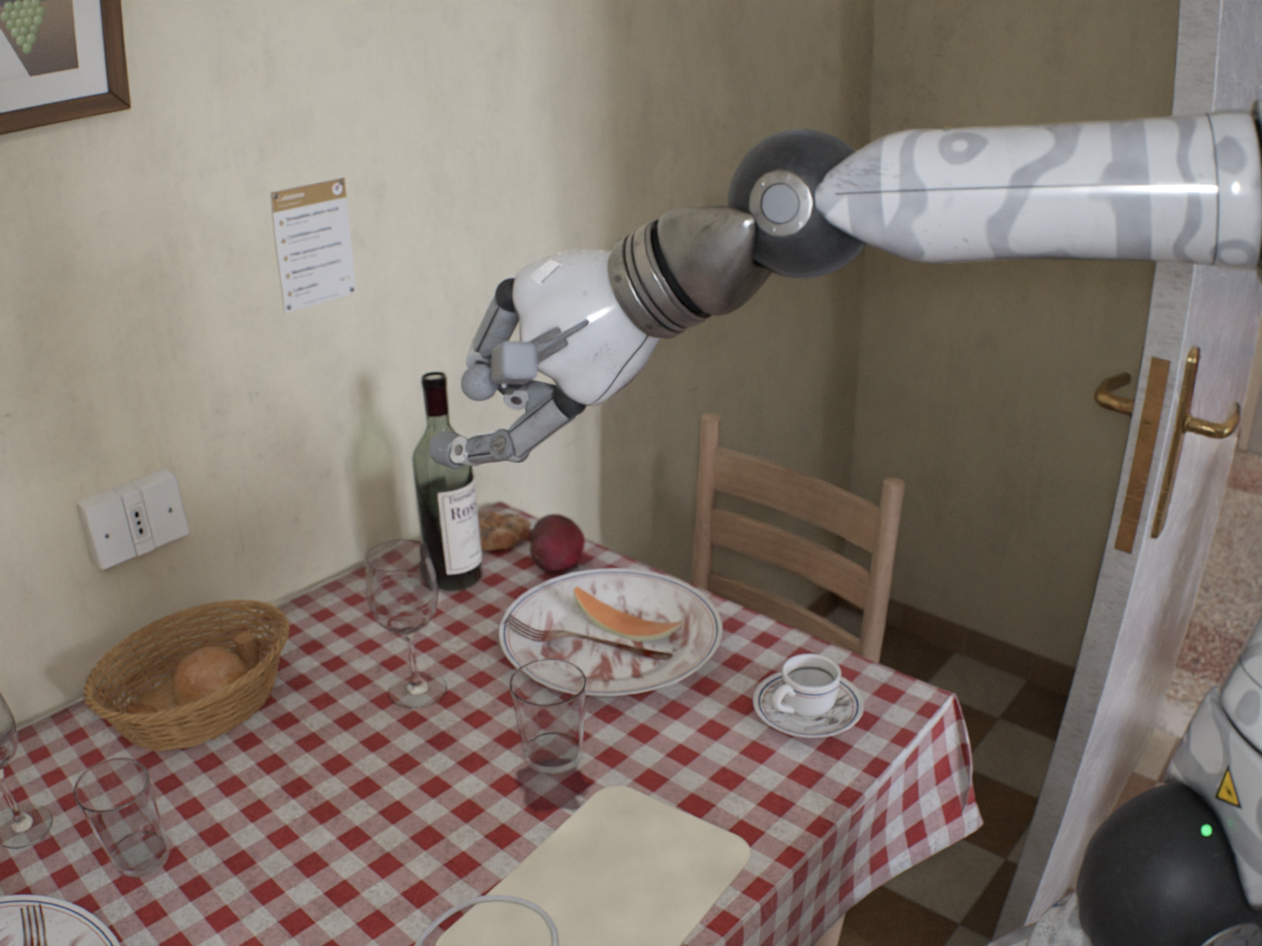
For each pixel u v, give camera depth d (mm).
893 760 958
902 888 1705
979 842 1794
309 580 1296
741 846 860
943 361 2152
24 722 1017
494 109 1309
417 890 819
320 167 1137
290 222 1126
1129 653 1222
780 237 456
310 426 1234
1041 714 2134
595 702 1062
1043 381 2001
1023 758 2005
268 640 1107
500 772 962
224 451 1147
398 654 1146
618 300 511
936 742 1027
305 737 1007
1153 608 1297
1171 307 936
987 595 2266
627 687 1054
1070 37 1702
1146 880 418
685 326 517
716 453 1492
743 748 987
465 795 931
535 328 518
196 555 1153
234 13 989
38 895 775
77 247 939
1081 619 2109
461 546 1245
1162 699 1942
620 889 818
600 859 851
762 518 2158
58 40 844
